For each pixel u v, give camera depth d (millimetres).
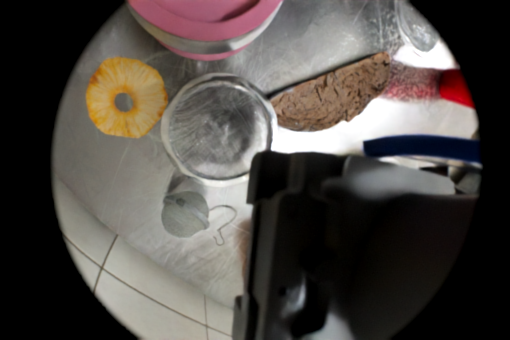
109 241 227
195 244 257
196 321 274
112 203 203
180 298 279
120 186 199
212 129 208
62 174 173
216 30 115
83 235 193
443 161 368
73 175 178
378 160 53
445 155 52
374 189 52
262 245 53
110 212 206
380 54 214
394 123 283
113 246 229
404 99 272
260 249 53
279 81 209
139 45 158
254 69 197
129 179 200
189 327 251
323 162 52
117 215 210
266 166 64
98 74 152
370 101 234
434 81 279
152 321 204
